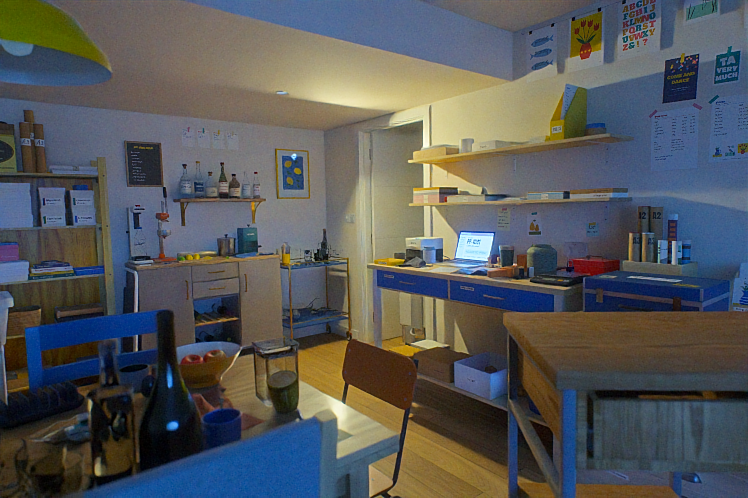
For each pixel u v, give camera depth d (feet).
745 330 3.717
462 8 8.847
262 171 14.808
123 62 8.419
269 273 13.559
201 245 13.759
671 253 7.724
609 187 8.750
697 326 3.861
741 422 2.830
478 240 10.623
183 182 12.927
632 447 2.883
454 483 7.343
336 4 7.404
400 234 15.472
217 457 2.424
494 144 9.856
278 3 6.807
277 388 4.054
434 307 12.170
